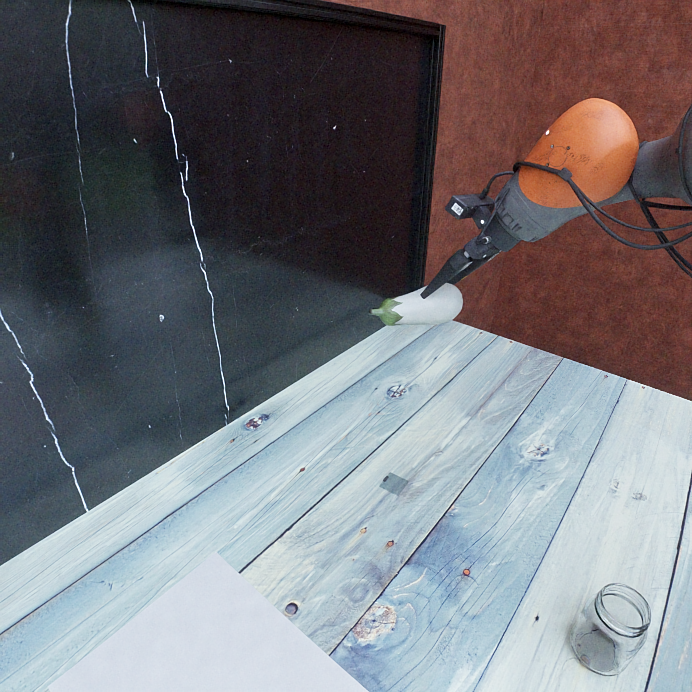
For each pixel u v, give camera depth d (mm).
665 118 1557
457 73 1391
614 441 1012
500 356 1335
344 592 713
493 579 729
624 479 912
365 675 606
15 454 706
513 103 1744
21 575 726
